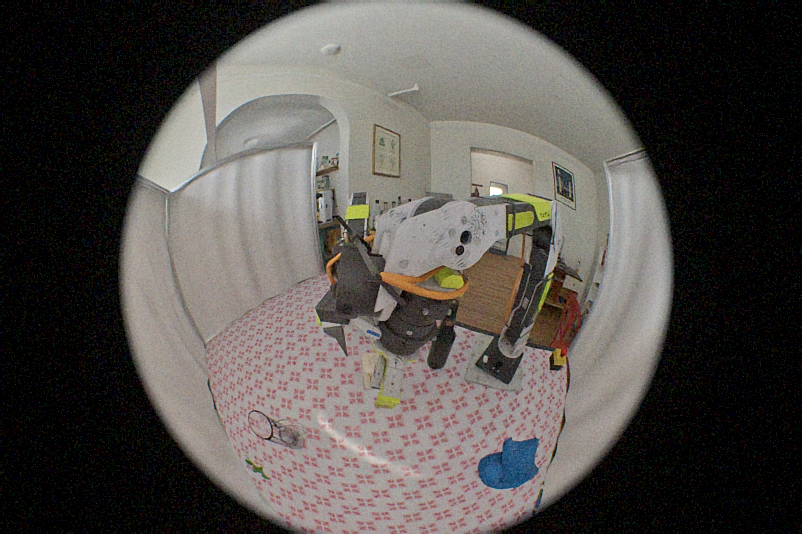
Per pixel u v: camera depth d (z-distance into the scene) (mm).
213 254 336
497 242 3691
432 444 197
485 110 947
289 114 849
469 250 125
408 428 250
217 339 316
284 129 1211
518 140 1172
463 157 1852
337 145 1747
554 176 1050
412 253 114
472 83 448
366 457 159
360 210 482
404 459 158
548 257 192
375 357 250
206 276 301
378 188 1399
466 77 373
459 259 126
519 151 1274
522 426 145
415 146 1682
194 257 204
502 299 1986
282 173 564
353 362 439
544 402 174
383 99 935
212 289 344
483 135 1481
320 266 940
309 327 554
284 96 257
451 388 351
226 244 407
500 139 1358
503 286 2295
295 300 701
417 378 393
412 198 1956
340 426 239
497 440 145
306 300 708
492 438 160
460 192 2133
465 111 1169
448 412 282
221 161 170
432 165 2171
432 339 187
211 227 288
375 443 205
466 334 535
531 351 394
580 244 1102
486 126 1356
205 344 221
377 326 191
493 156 2833
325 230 1947
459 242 119
